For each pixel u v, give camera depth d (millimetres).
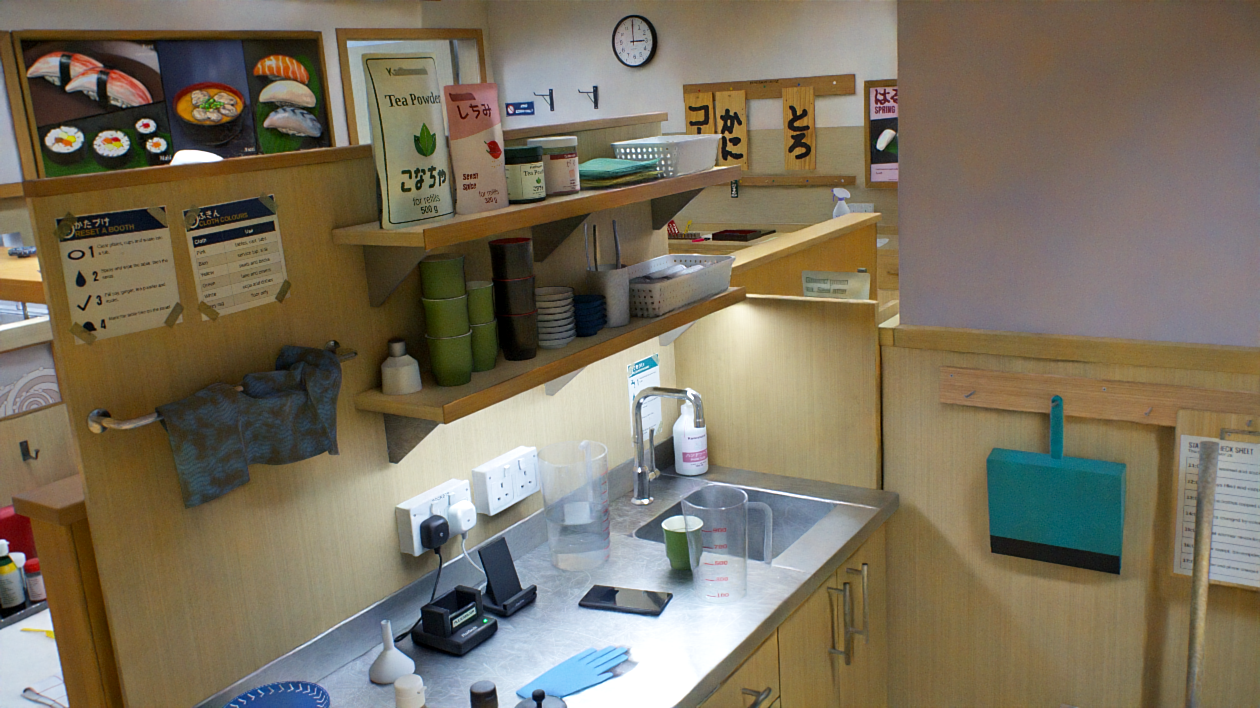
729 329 2457
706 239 6237
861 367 2305
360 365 1743
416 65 1650
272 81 5783
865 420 2328
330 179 1663
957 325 2229
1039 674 2277
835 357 2332
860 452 2352
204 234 1488
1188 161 1936
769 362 2422
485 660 1746
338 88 6170
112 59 5046
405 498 1850
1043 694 2282
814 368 2365
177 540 1492
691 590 1938
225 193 1513
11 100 4667
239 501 1571
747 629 1789
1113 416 2062
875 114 5899
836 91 5983
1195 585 1958
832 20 5920
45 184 1288
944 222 2195
